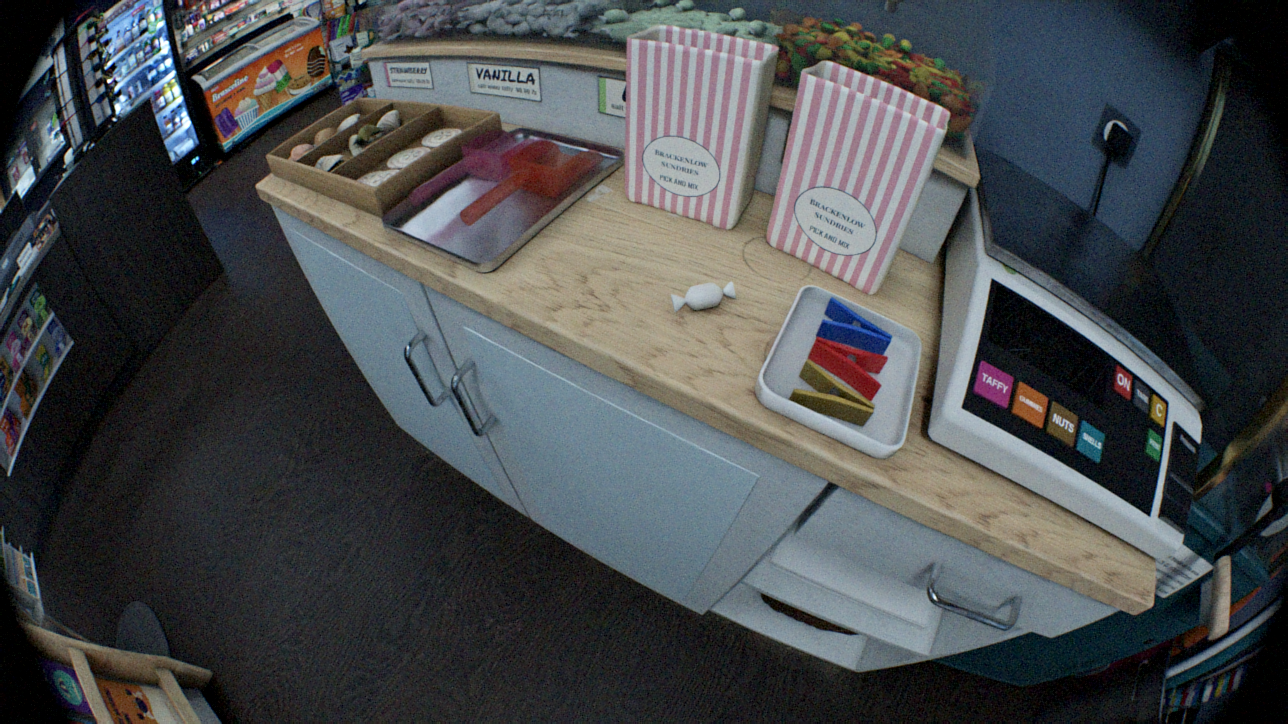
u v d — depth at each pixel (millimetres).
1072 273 277
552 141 539
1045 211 339
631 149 411
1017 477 264
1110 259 308
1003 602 326
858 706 821
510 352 449
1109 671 516
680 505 502
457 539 1062
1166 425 216
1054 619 299
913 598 620
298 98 2985
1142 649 366
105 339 1039
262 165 2407
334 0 1743
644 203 455
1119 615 365
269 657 775
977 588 332
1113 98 313
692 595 790
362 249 448
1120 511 215
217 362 1346
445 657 878
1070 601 268
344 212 459
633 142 404
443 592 976
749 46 350
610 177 490
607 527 714
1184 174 270
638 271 397
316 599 909
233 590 862
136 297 1192
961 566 322
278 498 1063
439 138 531
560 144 535
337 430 1221
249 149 2669
